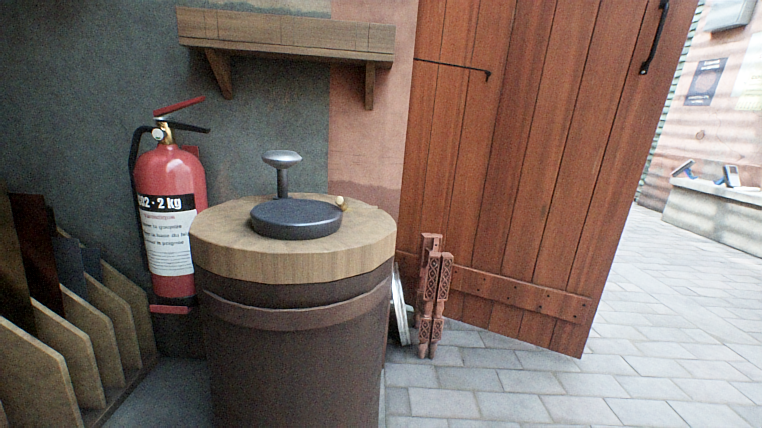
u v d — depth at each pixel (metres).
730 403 1.071
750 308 1.687
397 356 1.163
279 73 0.807
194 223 0.577
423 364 1.139
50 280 0.792
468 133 1.140
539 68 1.002
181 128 0.744
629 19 0.886
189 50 0.789
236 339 0.555
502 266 1.211
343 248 0.522
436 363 1.146
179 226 0.766
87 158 0.870
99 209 0.915
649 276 1.964
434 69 1.133
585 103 0.976
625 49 0.906
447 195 1.230
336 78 0.812
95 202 0.909
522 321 1.233
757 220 2.439
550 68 0.990
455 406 0.979
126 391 0.919
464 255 1.263
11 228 0.688
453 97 1.130
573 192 1.050
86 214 0.920
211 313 0.563
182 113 0.835
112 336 0.867
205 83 0.813
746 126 2.793
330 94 0.823
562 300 1.134
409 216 1.320
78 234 0.939
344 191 0.904
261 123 0.845
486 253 1.224
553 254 1.124
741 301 1.747
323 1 0.759
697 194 2.901
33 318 0.741
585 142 1.001
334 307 0.535
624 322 1.474
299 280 0.510
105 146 0.860
